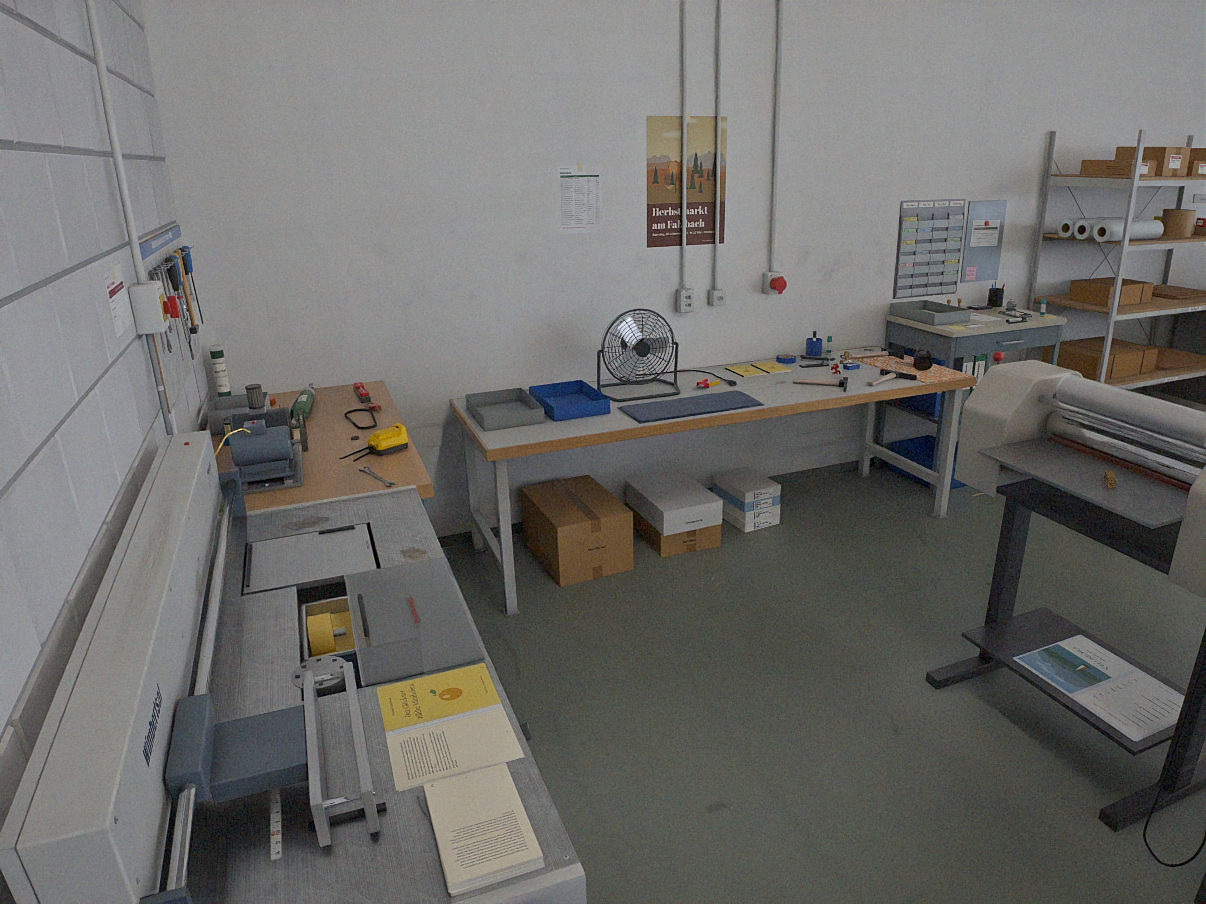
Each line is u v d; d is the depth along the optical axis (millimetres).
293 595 1718
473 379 3681
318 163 3158
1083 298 4547
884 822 2199
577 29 3350
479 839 1053
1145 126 4697
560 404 3508
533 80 3354
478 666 1455
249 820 1112
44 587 1125
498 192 3453
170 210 2889
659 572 3603
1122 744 2148
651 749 2519
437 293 3497
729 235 3918
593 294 3761
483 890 998
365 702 1365
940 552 3696
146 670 1046
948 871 2031
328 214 3233
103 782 843
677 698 2756
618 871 2077
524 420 3239
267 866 1035
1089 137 4559
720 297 3958
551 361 3792
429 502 3795
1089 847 2073
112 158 2007
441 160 3325
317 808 1034
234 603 1690
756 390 3645
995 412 2435
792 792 2323
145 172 2461
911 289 4407
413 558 1877
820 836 2163
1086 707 2297
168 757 1053
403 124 3226
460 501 3851
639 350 3546
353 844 1071
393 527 2041
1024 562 3576
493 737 1272
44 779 846
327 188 3200
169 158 2960
